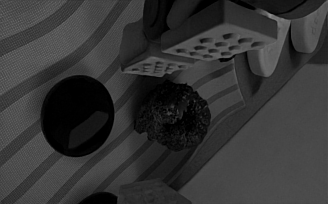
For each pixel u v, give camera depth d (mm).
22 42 167
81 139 189
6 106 173
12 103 174
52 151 200
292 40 337
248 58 293
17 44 166
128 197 67
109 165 235
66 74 189
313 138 350
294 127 379
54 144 181
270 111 428
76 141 187
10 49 165
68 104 176
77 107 179
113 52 206
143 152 254
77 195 225
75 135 185
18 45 166
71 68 190
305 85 442
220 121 309
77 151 192
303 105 407
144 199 66
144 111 217
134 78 223
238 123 335
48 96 172
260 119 424
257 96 342
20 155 187
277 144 368
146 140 252
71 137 184
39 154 195
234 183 348
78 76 181
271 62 288
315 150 334
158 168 272
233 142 409
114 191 247
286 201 298
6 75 167
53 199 213
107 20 195
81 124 184
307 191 297
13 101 174
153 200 65
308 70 471
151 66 64
